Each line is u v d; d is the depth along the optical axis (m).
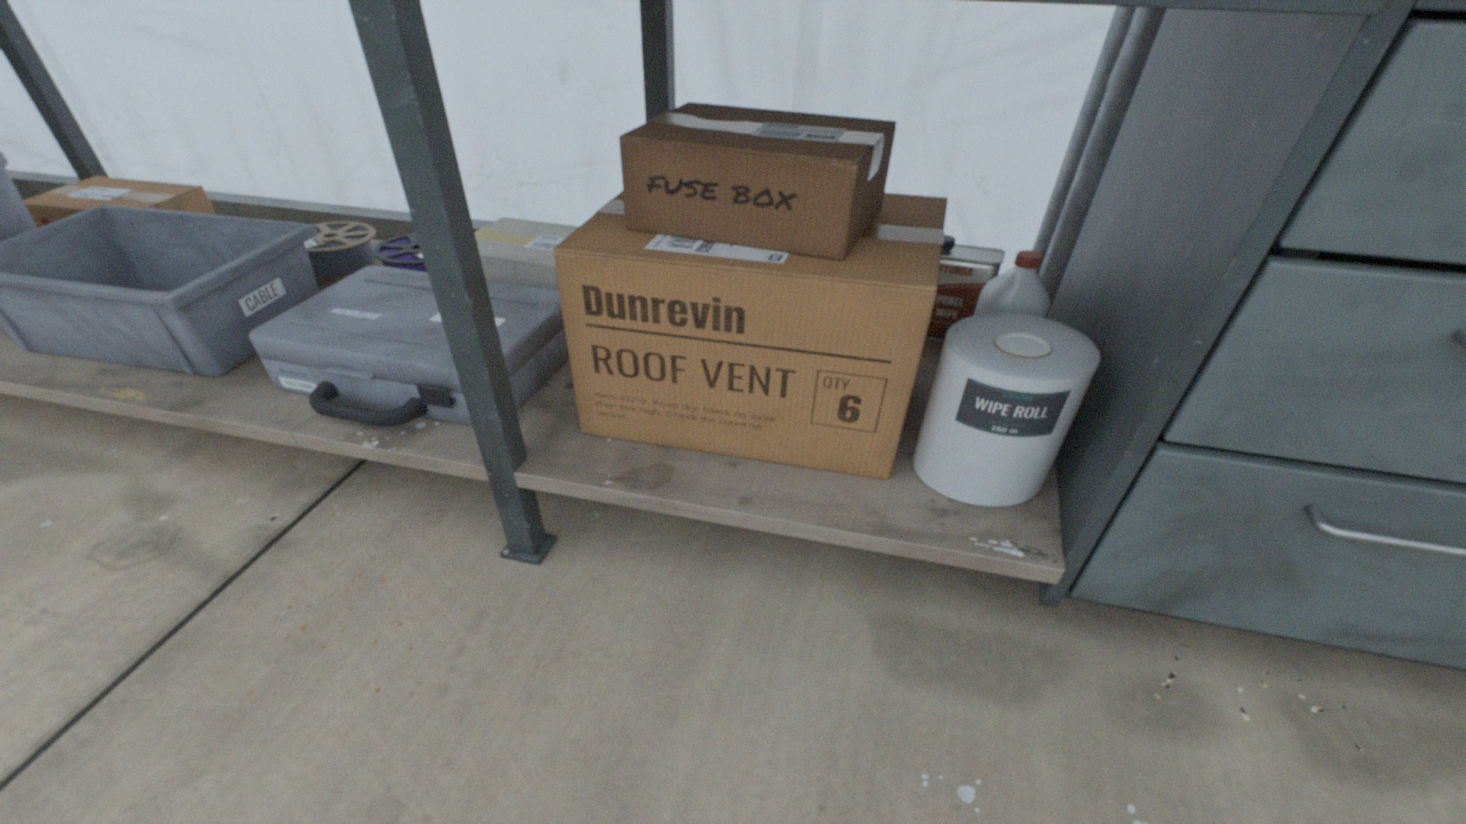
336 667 0.937
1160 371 0.678
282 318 1.080
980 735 0.870
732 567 1.080
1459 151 0.494
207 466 1.256
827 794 0.812
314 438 1.020
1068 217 1.322
